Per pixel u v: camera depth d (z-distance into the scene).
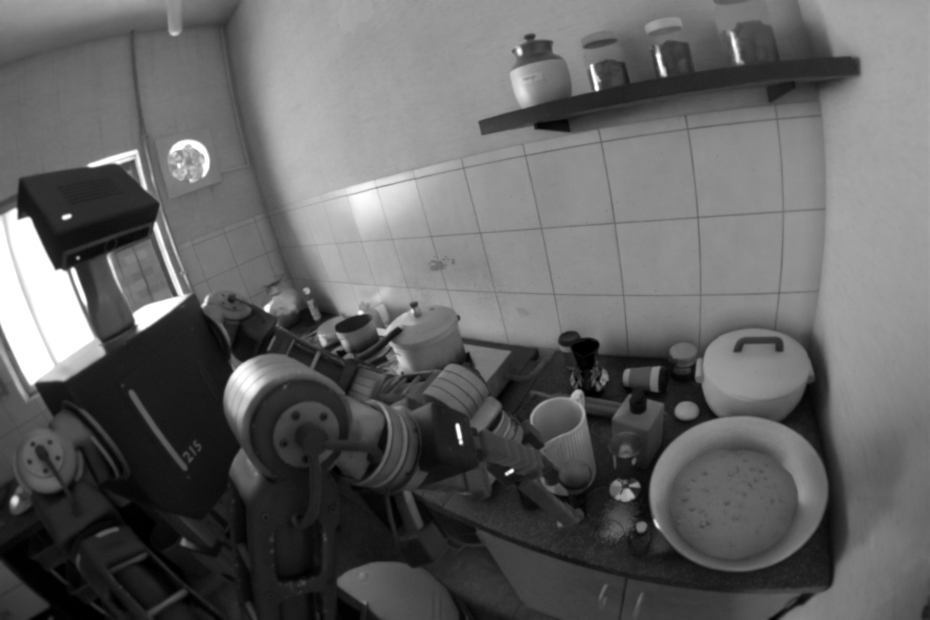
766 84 0.446
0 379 0.463
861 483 0.226
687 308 0.772
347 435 0.172
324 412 0.160
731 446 0.501
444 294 1.220
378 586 0.756
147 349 0.313
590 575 0.437
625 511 0.473
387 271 1.355
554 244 0.919
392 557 1.059
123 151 1.139
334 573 0.142
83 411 0.197
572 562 0.421
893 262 0.262
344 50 1.085
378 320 1.380
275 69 1.355
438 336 0.791
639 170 0.734
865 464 0.235
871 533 0.147
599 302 0.904
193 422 0.346
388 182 1.176
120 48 1.036
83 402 0.201
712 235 0.687
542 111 0.583
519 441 0.398
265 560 0.115
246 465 0.148
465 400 0.383
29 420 0.551
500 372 0.877
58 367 0.227
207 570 0.818
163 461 0.274
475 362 0.915
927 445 0.119
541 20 0.726
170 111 1.338
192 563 0.773
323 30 1.108
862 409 0.294
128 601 0.079
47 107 0.746
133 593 0.093
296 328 1.672
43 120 0.738
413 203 1.145
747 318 0.690
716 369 0.601
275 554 0.128
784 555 0.234
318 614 0.139
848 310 0.406
